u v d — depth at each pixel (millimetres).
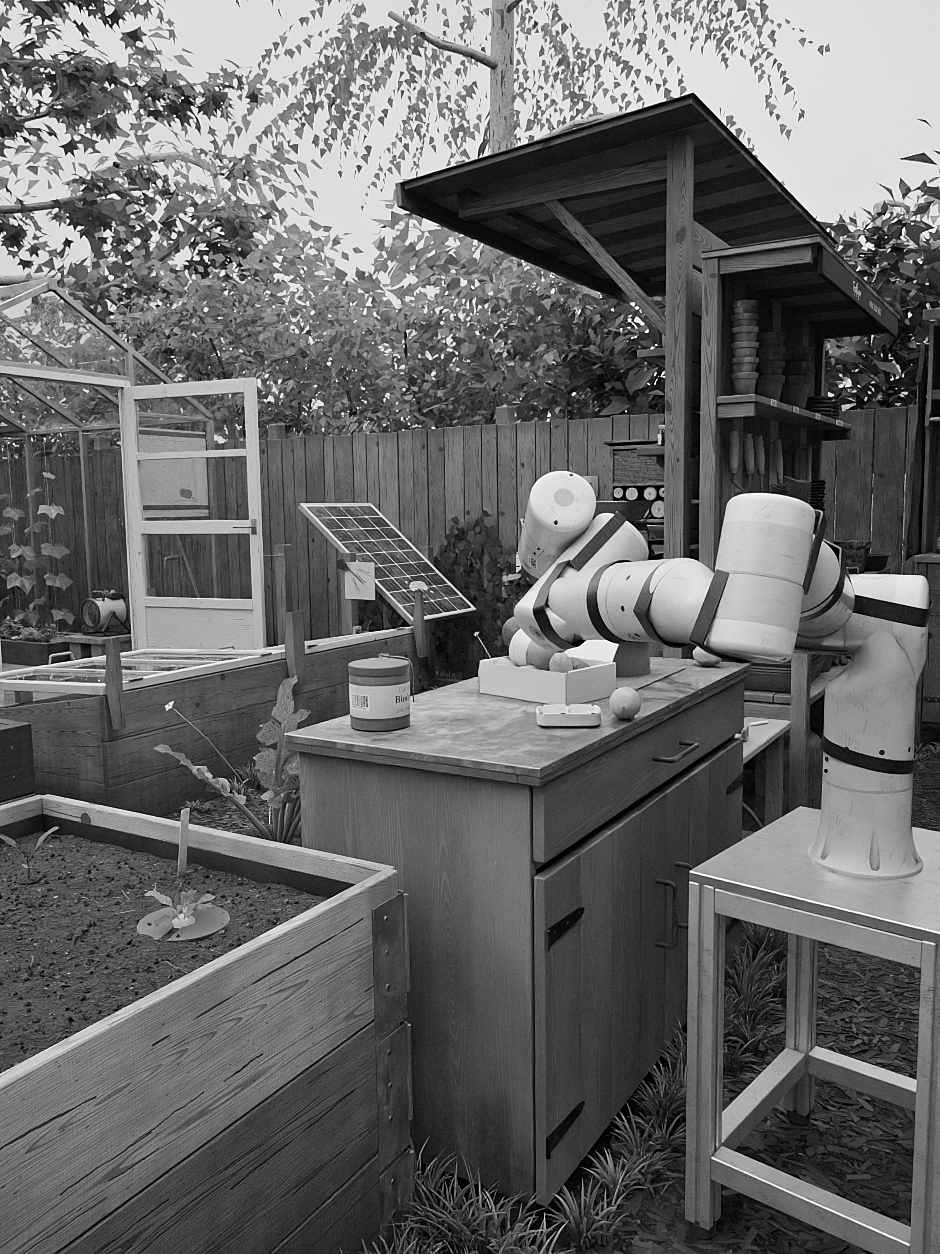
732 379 2929
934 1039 1268
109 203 12871
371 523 6086
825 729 1482
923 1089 1277
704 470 2888
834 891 1380
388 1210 1450
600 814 1603
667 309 2903
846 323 3884
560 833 1479
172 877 1574
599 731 1620
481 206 3183
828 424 3680
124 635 7269
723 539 1140
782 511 1101
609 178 2958
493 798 1468
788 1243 1512
